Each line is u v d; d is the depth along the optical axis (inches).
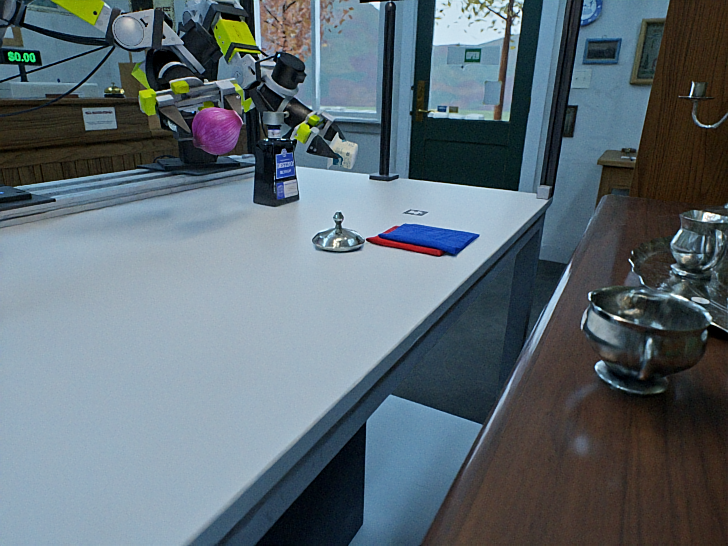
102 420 14.29
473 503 12.32
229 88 32.26
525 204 42.80
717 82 44.95
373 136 157.99
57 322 19.98
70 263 26.41
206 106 32.78
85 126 83.47
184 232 32.36
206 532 11.06
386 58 48.71
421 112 146.18
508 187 142.88
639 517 12.04
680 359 15.42
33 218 33.87
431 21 139.53
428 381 82.54
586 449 14.28
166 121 30.72
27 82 81.76
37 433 13.70
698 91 41.07
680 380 17.85
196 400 15.30
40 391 15.55
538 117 132.93
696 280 27.18
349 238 29.38
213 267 26.36
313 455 15.62
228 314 21.04
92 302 21.85
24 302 21.68
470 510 12.11
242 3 55.47
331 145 40.48
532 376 17.87
